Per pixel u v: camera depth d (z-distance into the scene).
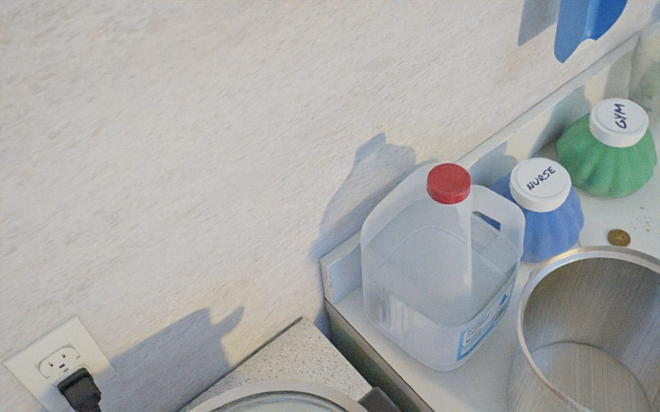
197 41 0.535
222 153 0.629
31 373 0.631
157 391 0.797
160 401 0.814
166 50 0.521
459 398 0.830
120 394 0.752
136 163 0.569
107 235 0.597
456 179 0.708
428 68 0.762
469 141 0.928
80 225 0.570
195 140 0.597
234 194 0.675
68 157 0.522
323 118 0.694
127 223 0.604
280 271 0.814
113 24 0.479
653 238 0.952
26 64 0.456
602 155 0.956
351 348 0.953
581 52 0.988
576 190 1.009
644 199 0.992
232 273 0.753
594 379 0.831
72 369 0.665
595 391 0.822
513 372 0.760
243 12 0.547
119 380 0.735
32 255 0.556
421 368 0.856
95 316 0.649
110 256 0.614
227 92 0.588
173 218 0.638
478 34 0.786
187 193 0.630
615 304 0.784
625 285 0.755
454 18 0.737
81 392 0.656
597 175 0.963
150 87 0.532
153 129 0.559
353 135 0.745
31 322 0.600
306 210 0.773
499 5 0.779
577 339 0.854
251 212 0.710
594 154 0.960
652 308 0.751
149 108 0.544
